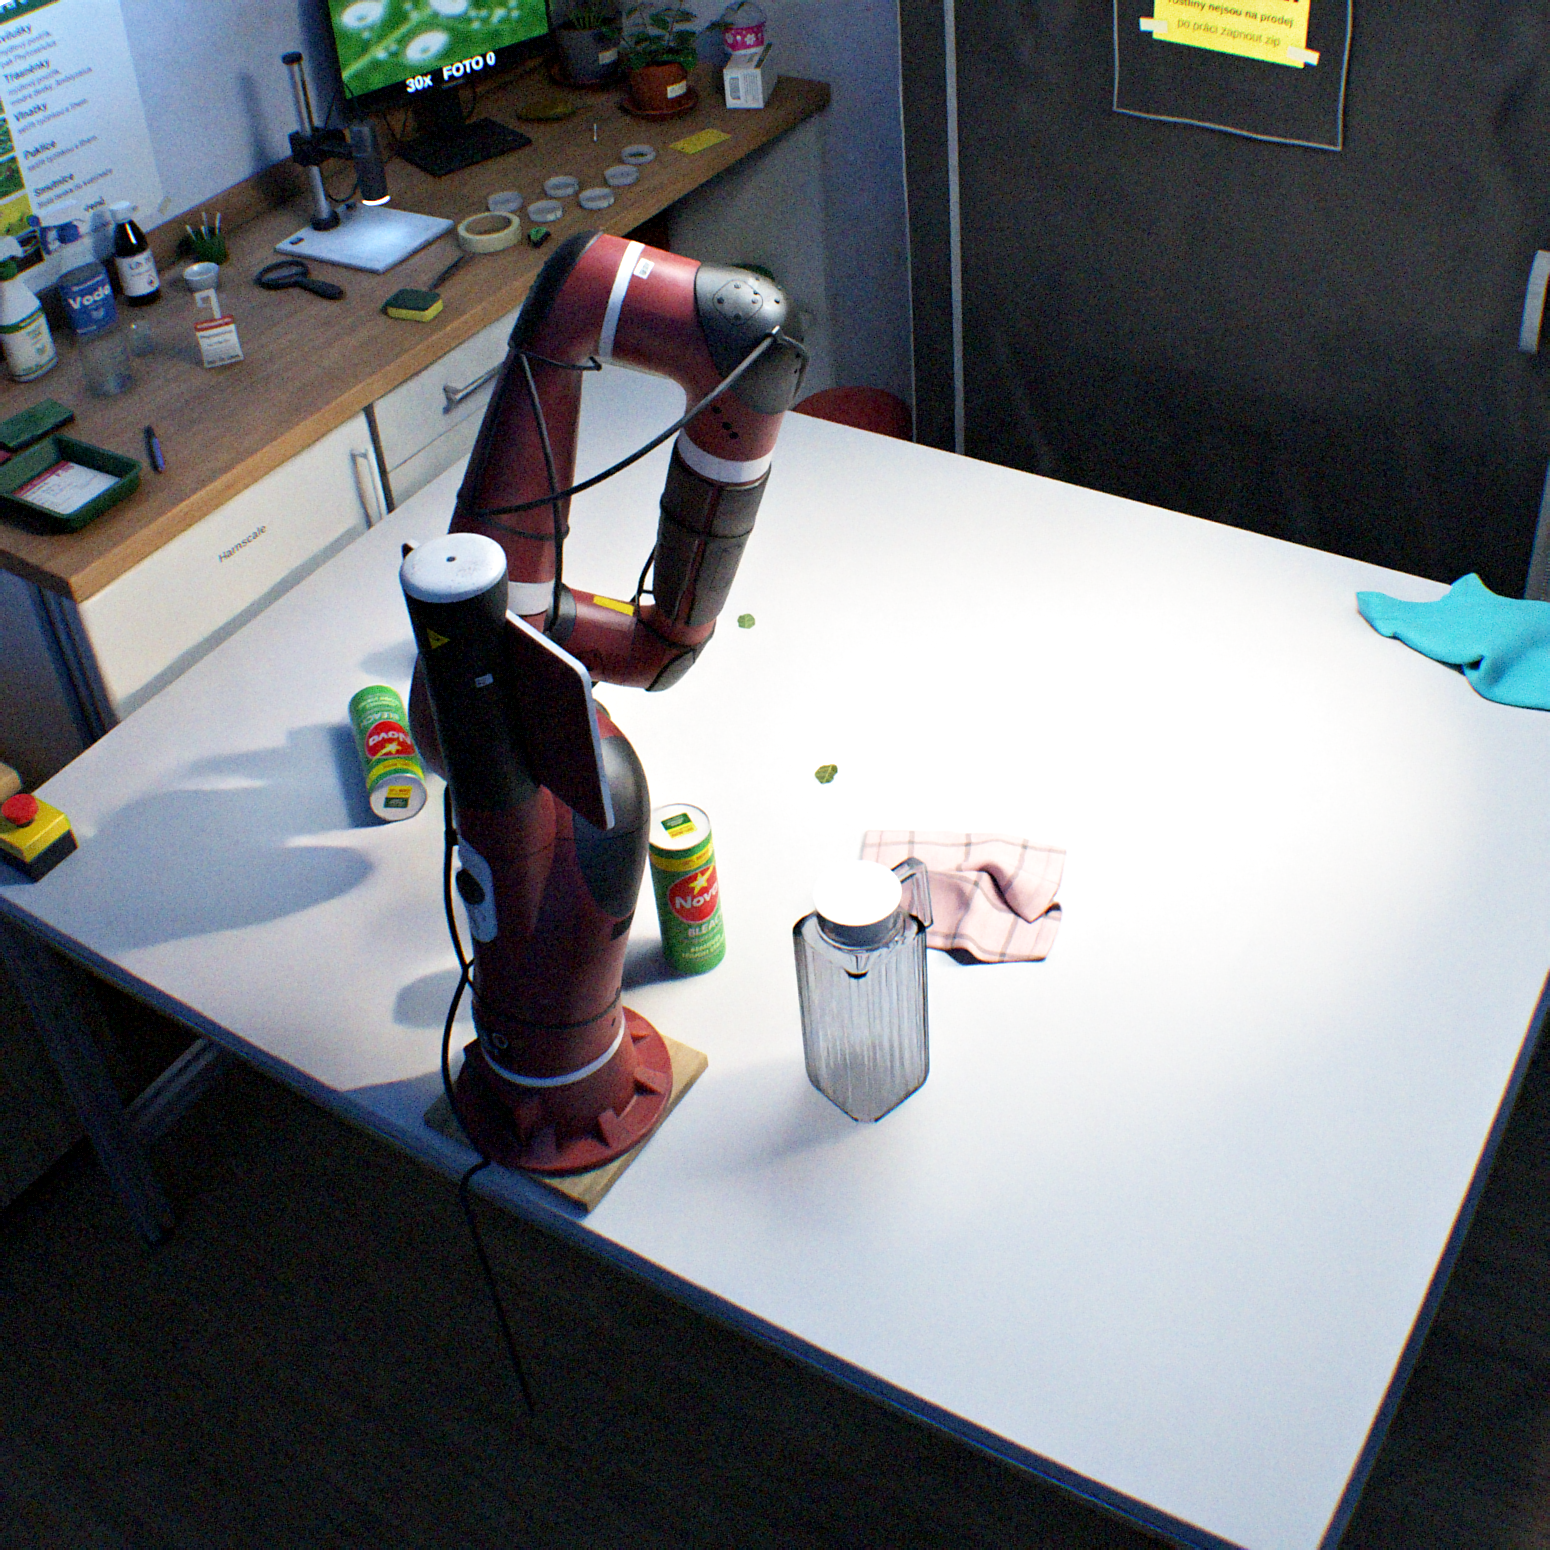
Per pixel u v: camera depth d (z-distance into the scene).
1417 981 1.784
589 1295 2.401
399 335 2.723
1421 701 2.129
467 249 2.944
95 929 1.975
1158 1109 1.687
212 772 2.184
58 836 2.054
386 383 2.651
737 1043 1.793
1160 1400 1.441
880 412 3.468
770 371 1.588
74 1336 2.373
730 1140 1.697
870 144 3.528
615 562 2.485
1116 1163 1.641
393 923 1.959
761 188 3.644
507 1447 2.219
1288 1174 1.613
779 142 3.558
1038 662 2.245
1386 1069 1.699
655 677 1.853
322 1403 2.281
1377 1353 1.455
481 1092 1.705
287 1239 2.498
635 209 3.042
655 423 2.777
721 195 3.712
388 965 1.908
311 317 2.796
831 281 3.762
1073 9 2.456
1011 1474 2.144
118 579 2.369
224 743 2.228
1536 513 2.434
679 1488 2.161
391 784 2.063
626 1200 1.648
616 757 1.574
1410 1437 2.127
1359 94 2.285
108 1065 2.544
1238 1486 1.371
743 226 3.722
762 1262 1.584
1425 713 2.111
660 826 1.798
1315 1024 1.752
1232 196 2.467
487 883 1.527
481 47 3.237
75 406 2.626
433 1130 1.723
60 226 2.710
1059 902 1.897
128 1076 2.584
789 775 2.111
